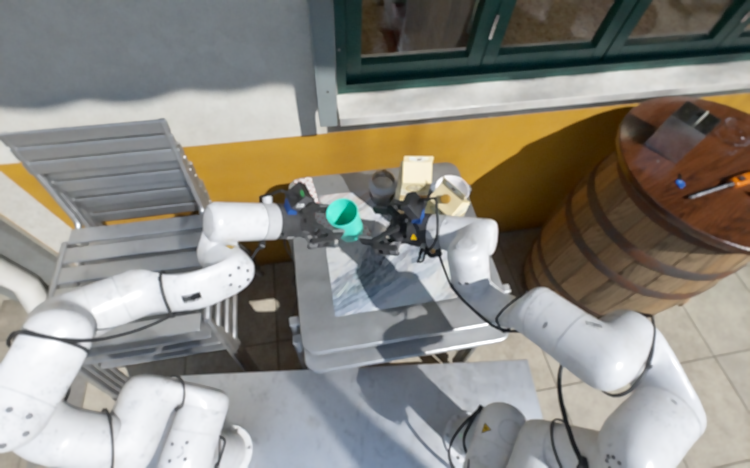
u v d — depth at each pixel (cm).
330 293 99.5
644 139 113.7
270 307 177.8
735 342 178.4
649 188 103.8
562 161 157.2
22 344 49.1
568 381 166.1
